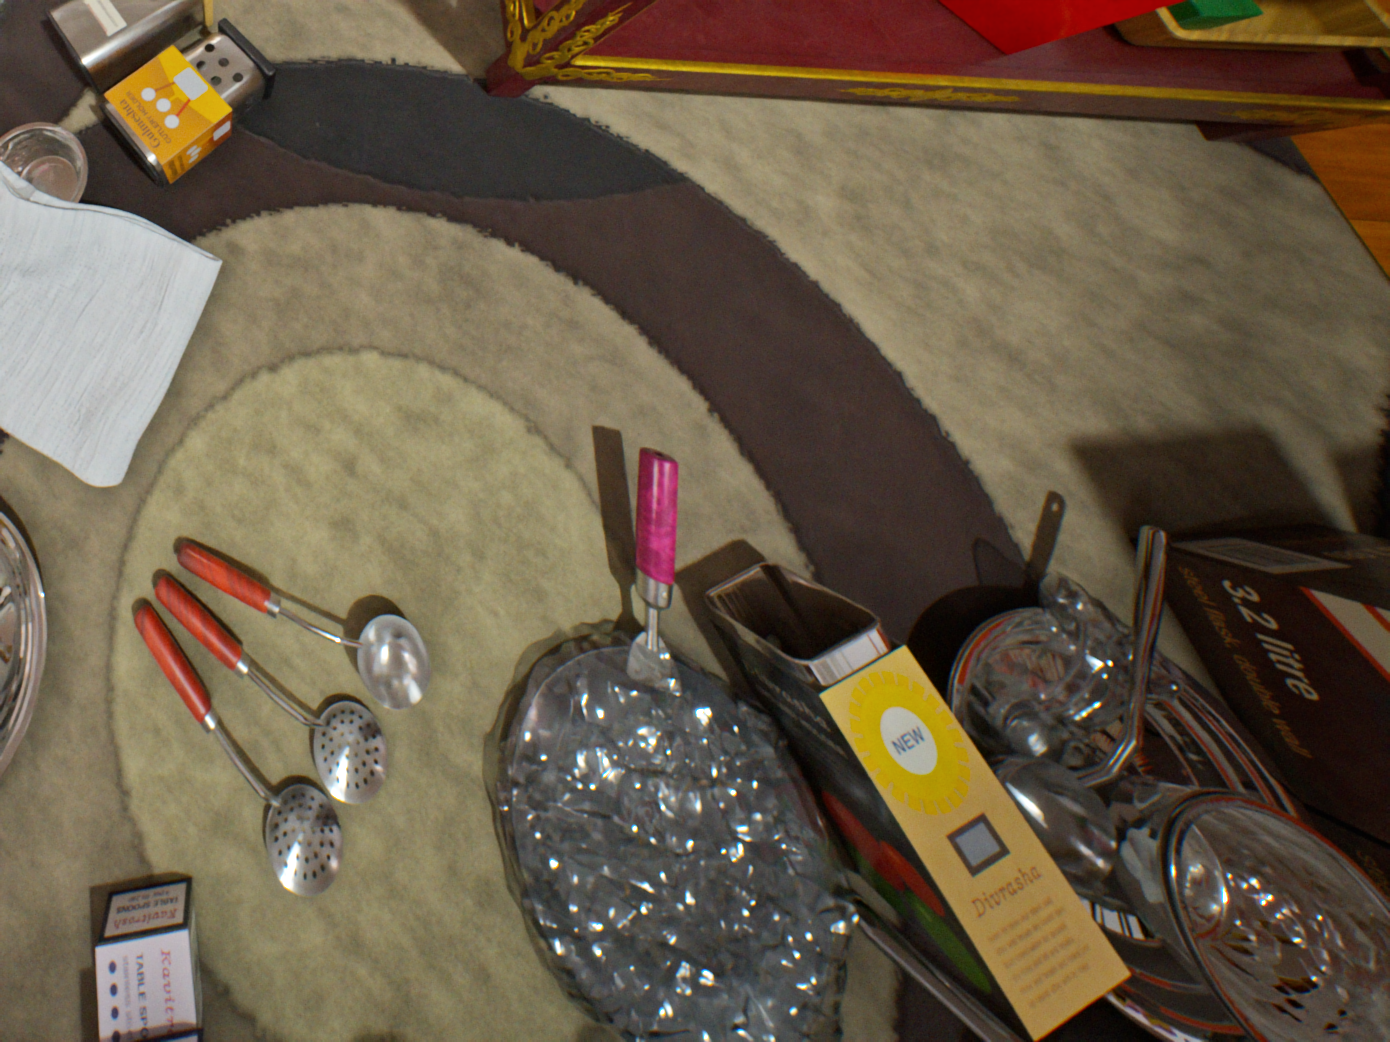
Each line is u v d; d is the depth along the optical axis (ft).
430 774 1.586
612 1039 1.386
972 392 1.887
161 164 2.036
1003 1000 1.182
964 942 1.223
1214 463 1.780
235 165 2.329
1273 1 1.997
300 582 1.772
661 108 2.339
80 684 1.700
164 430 1.957
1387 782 1.348
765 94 2.341
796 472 1.823
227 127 2.238
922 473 1.806
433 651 1.691
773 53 2.031
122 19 2.259
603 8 1.655
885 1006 1.386
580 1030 1.393
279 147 2.351
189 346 2.061
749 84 2.060
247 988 1.446
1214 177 2.124
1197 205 2.088
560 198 2.211
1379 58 1.890
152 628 1.689
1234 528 1.715
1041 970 1.182
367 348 2.030
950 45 2.010
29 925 1.508
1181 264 2.011
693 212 2.165
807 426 1.872
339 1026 1.414
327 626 1.726
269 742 1.628
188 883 1.512
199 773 1.610
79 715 1.672
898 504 1.777
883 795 1.294
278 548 1.809
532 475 1.854
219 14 2.627
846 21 2.068
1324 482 1.748
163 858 1.546
